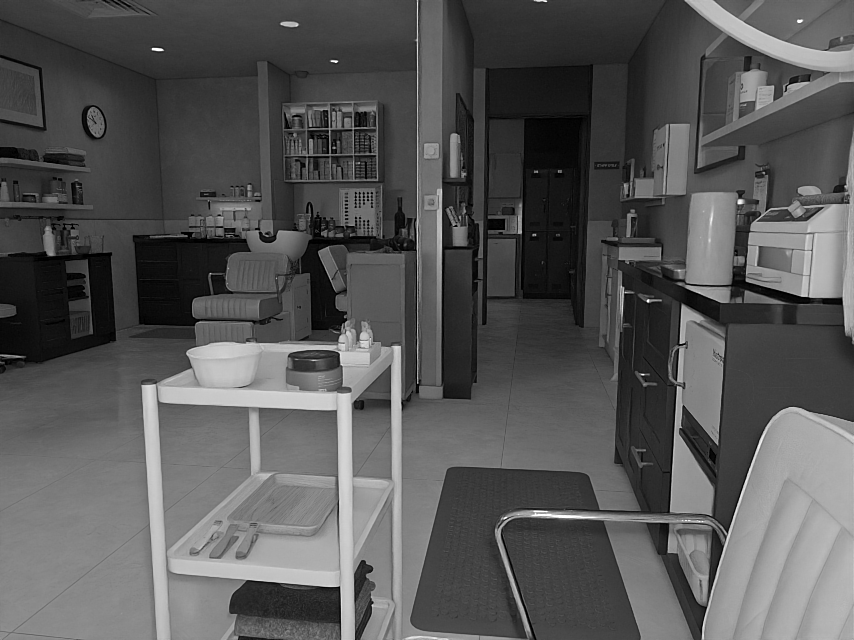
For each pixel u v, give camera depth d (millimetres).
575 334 6406
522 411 3773
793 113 1887
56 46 5659
